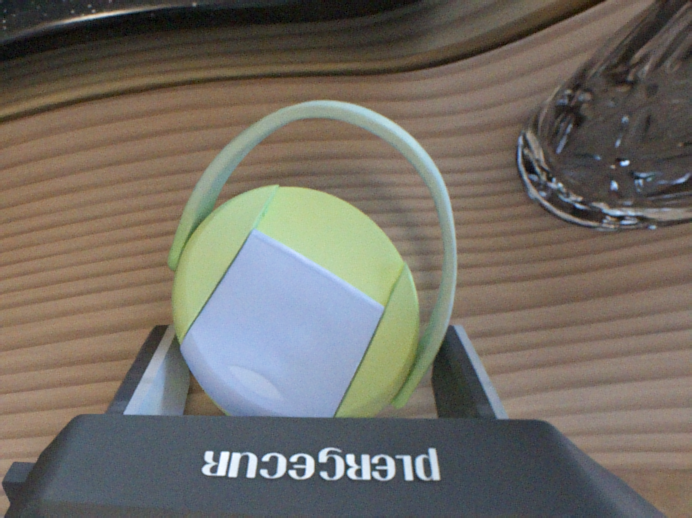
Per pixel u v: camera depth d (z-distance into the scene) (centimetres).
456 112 14.7
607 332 12.9
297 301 13.6
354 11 14.7
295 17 15.3
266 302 13.8
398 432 8.1
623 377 12.7
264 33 17.1
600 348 12.9
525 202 13.8
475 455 7.0
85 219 19.0
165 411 14.4
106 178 18.9
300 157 16.7
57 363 18.9
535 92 14.0
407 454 7.7
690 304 12.5
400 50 15.3
